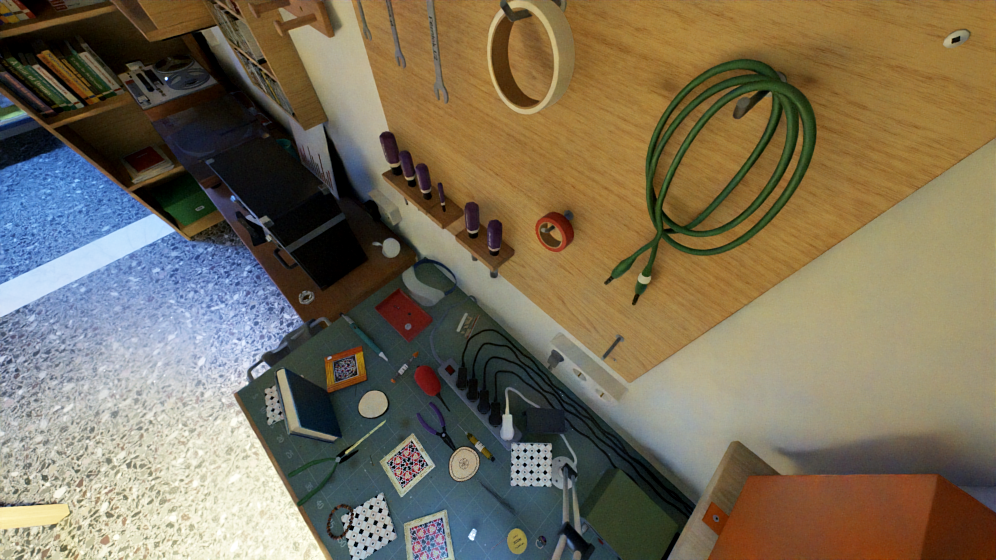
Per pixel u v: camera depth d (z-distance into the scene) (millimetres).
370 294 1168
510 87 340
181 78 1516
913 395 305
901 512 267
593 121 337
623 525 673
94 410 1693
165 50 1872
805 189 245
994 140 190
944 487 260
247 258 2217
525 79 367
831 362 342
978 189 205
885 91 189
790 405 416
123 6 1020
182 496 1505
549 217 434
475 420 863
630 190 356
